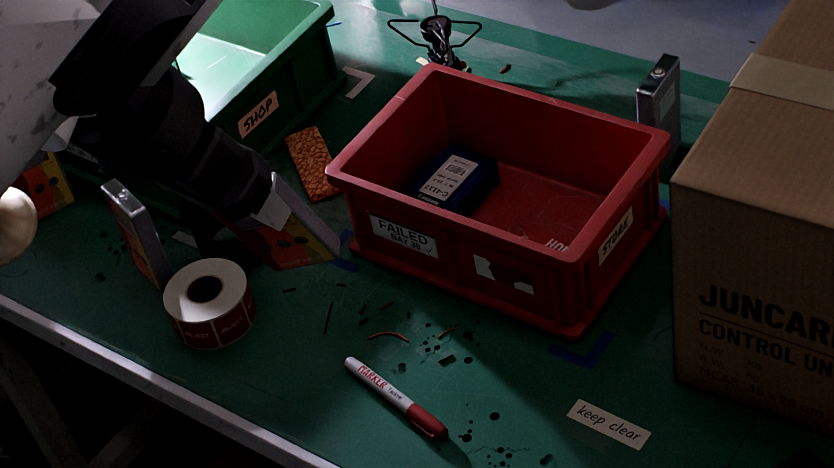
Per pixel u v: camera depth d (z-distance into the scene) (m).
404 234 1.333
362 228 1.376
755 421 1.174
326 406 1.270
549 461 1.181
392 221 1.330
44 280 1.469
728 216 1.030
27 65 0.572
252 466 1.861
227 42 1.725
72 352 1.417
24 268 1.489
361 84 1.625
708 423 1.181
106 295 1.434
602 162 1.363
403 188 1.449
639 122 1.367
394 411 1.252
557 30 1.638
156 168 0.945
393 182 1.427
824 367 1.087
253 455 1.875
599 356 1.256
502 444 1.203
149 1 0.592
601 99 1.527
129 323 1.397
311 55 1.566
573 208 1.395
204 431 2.310
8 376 1.830
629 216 1.295
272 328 1.356
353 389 1.280
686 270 1.102
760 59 1.124
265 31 1.658
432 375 1.275
